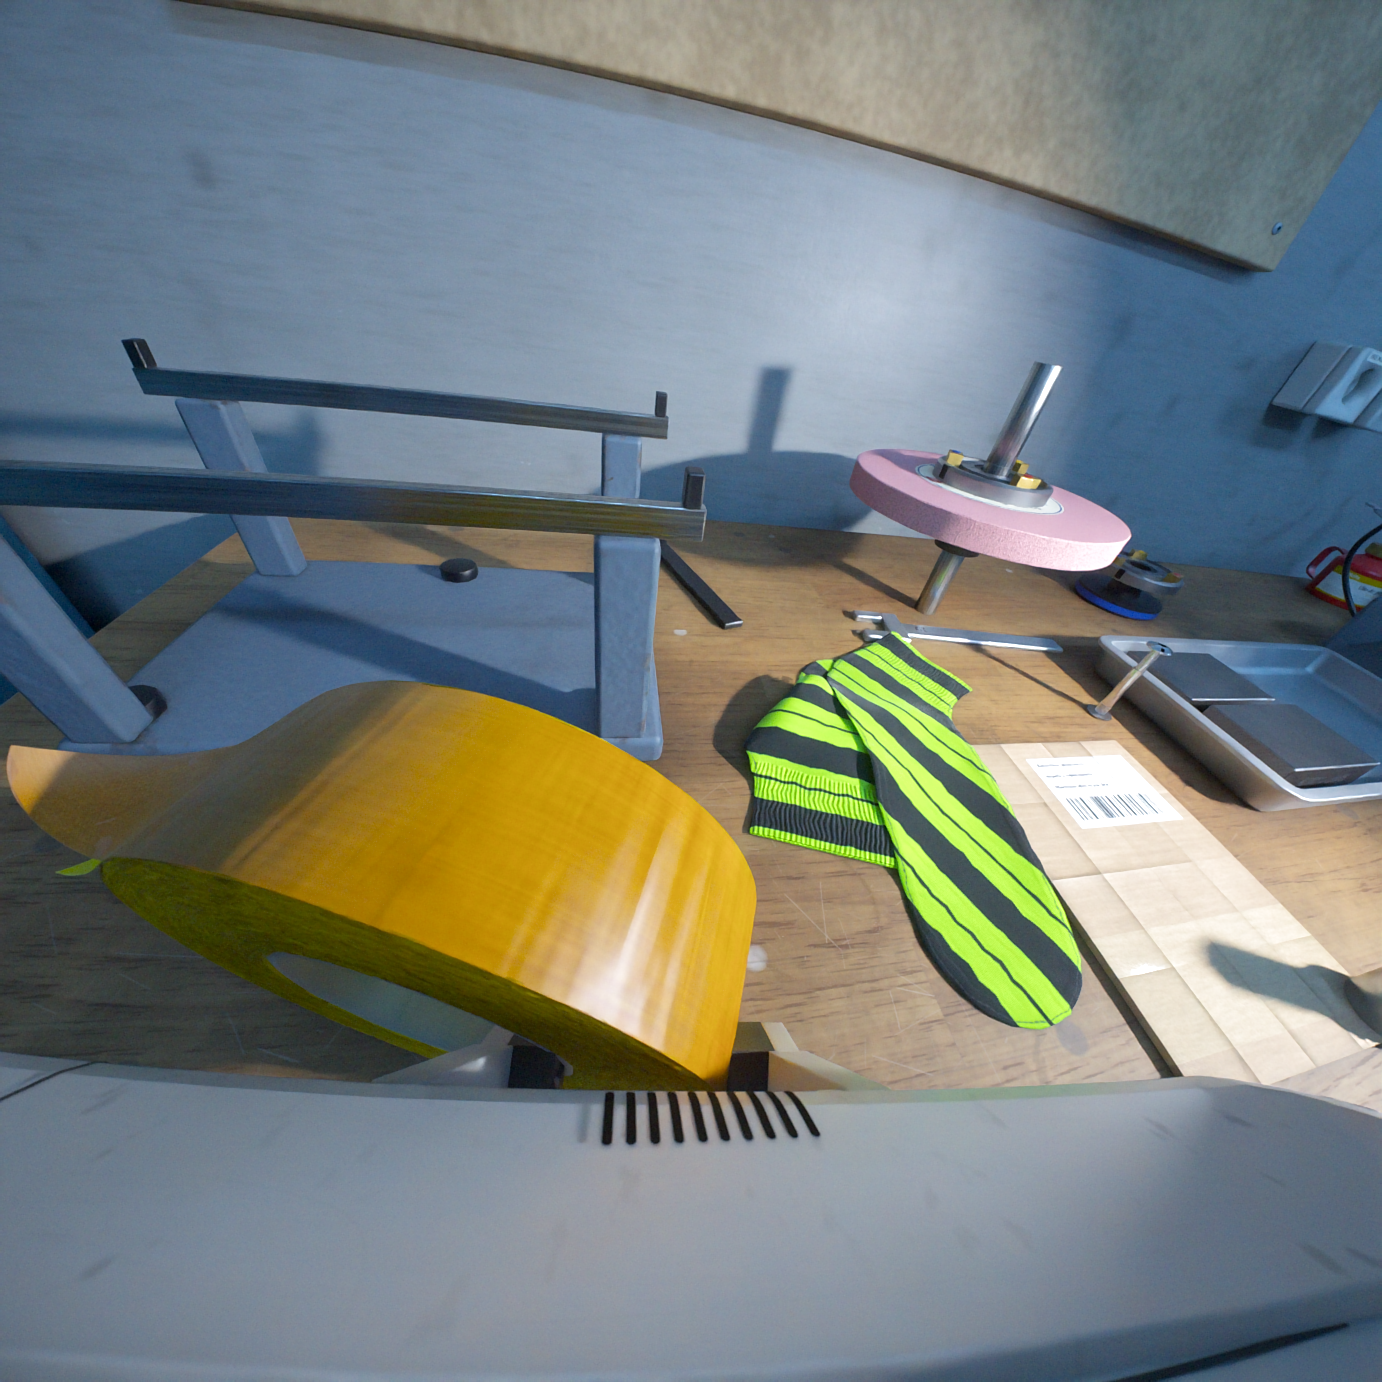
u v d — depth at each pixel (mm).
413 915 61
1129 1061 169
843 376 466
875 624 397
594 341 418
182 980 149
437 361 410
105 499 126
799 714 271
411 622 265
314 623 253
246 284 354
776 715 269
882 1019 171
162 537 468
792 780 250
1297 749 286
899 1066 160
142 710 183
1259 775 272
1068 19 304
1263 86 337
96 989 142
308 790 71
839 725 275
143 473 124
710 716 283
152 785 90
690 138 339
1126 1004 185
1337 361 483
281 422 420
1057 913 210
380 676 229
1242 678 360
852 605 417
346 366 401
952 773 267
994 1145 54
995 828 242
